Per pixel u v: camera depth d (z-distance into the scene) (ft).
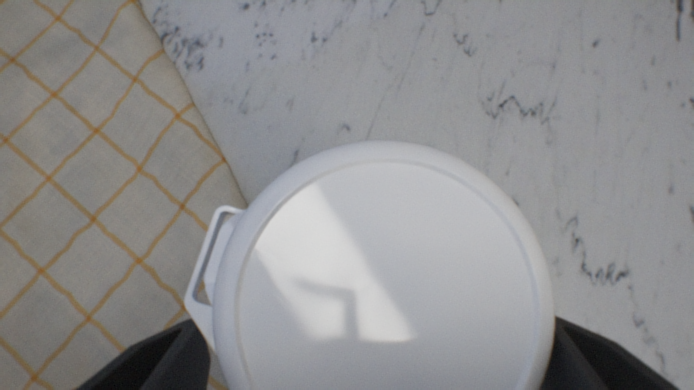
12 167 0.963
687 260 0.884
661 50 0.995
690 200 0.913
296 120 0.979
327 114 0.980
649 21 1.013
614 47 1.000
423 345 0.377
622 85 0.977
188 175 0.916
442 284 0.383
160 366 0.365
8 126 0.986
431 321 0.379
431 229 0.387
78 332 0.876
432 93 0.985
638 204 0.914
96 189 0.946
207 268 0.423
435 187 0.391
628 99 0.969
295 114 0.982
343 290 0.378
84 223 0.929
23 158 0.967
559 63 0.994
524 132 0.958
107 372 0.377
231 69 1.013
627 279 0.879
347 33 1.027
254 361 0.368
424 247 0.385
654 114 0.959
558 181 0.930
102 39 1.015
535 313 0.384
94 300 0.890
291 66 1.011
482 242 0.389
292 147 0.964
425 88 0.989
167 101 0.954
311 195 0.384
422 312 0.380
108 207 0.936
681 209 0.909
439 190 0.391
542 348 0.380
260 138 0.971
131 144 0.960
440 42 1.015
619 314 0.863
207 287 0.417
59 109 0.992
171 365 0.371
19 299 0.895
